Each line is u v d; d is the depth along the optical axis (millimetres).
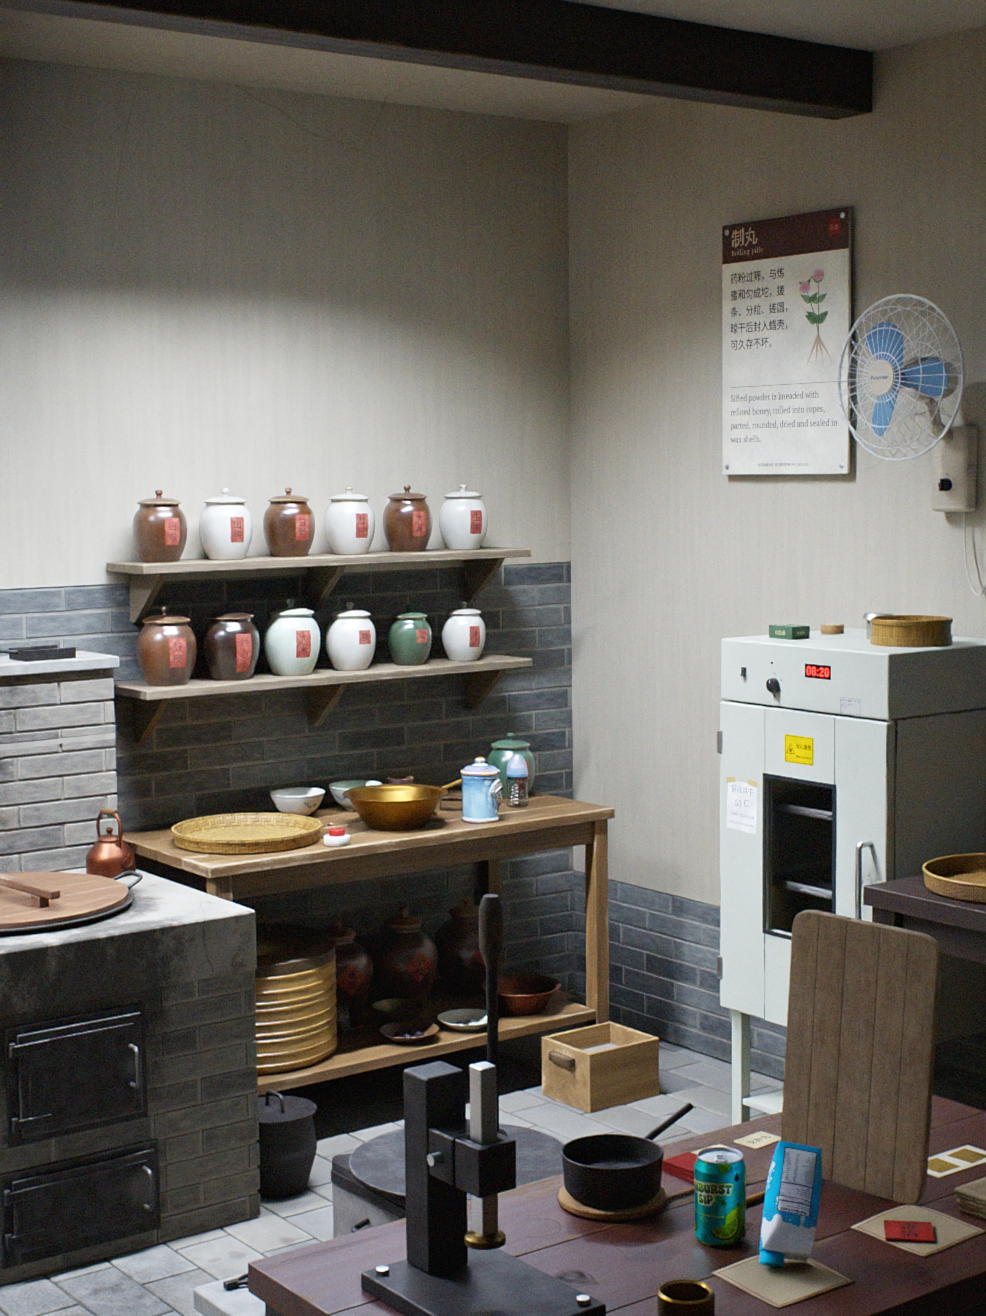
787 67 5076
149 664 5394
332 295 5834
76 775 5222
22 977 4378
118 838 5145
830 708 4817
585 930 6513
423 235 6010
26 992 4386
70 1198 4471
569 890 6539
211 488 5640
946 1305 2428
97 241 5380
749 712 5042
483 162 6123
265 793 5817
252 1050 4749
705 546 5919
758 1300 2390
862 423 5380
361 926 6056
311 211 5771
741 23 4903
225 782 5735
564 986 6552
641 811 6241
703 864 6022
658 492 6074
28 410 5296
